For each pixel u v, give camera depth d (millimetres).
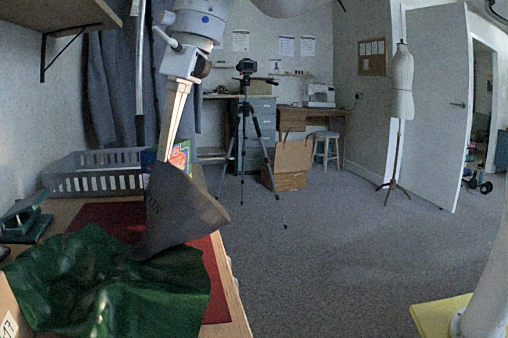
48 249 315
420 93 2509
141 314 255
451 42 1966
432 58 2255
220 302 310
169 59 314
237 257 1704
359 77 3228
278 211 2377
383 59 2713
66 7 438
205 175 3303
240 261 1662
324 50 3740
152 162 479
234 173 3281
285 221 2196
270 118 3188
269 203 2541
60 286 278
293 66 3703
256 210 2393
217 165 3727
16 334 161
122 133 1015
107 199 598
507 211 255
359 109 3308
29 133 580
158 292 283
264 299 1328
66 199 579
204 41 327
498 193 2629
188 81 369
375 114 3001
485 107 5226
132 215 526
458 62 1942
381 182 2948
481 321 260
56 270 307
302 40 3632
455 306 371
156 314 258
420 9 2237
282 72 3692
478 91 5381
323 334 1074
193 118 1086
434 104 2340
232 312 295
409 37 2505
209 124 3652
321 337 1057
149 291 278
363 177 3296
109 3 885
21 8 347
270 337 1073
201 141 3684
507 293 229
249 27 3431
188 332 254
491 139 3457
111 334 227
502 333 254
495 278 254
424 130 2519
